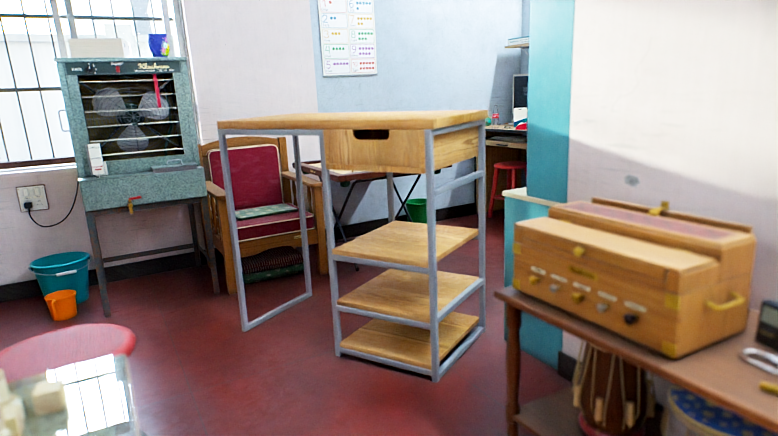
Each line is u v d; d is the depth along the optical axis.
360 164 1.998
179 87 2.858
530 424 1.614
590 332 1.305
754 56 1.314
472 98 4.410
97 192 2.682
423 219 4.120
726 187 1.418
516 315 1.580
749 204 1.376
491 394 1.961
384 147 1.927
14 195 3.058
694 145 1.474
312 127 2.077
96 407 1.214
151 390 2.105
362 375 2.132
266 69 3.579
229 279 3.036
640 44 1.566
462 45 4.267
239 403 1.984
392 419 1.843
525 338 2.236
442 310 2.072
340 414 1.886
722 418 1.185
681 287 1.114
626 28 1.597
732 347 1.207
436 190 1.901
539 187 2.026
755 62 1.314
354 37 3.819
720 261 1.166
